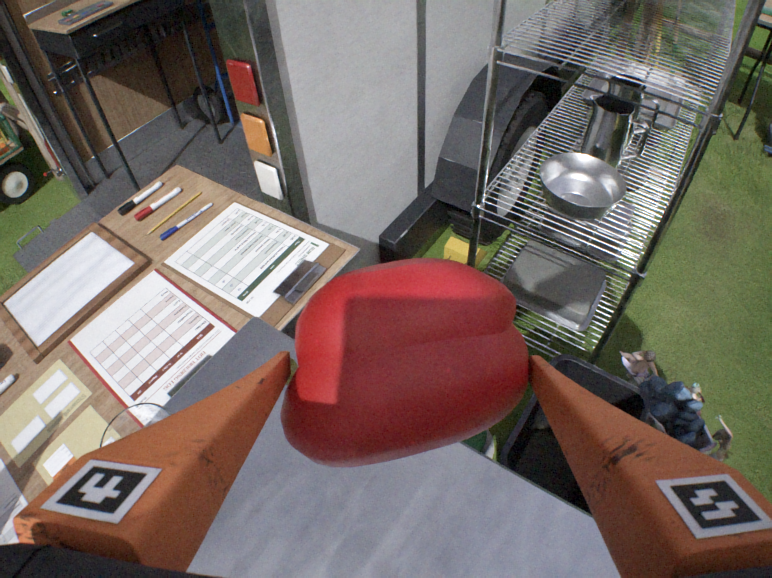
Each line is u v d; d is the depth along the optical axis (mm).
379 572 433
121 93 2309
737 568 62
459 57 1470
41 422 717
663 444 94
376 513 472
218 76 2463
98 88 2184
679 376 1514
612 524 87
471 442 1317
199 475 92
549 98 1866
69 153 2227
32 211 2329
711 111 698
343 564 439
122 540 67
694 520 68
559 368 1192
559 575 418
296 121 984
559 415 128
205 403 119
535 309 1487
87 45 1661
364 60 1080
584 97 1505
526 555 434
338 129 1118
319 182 1148
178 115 2652
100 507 72
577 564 423
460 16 1358
